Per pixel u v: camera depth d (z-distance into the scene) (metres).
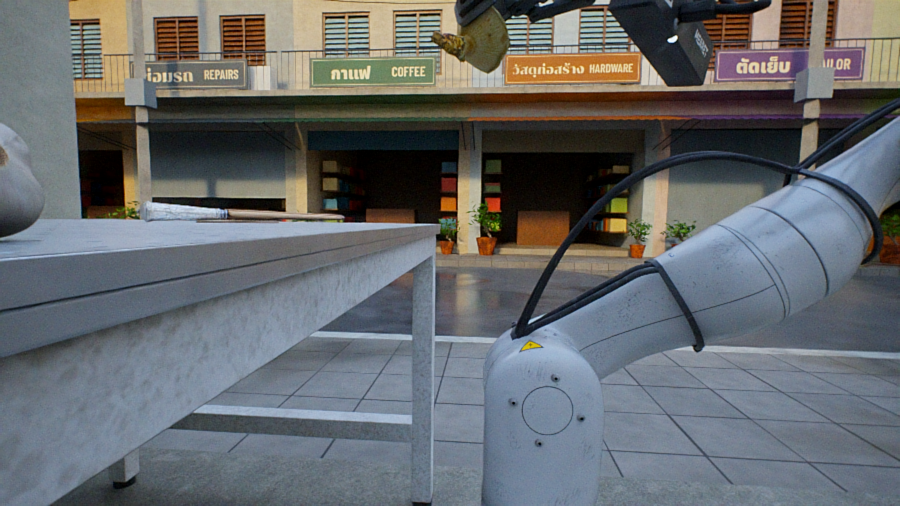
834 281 0.325
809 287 0.324
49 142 1.250
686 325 0.357
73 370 0.132
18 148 0.172
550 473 0.332
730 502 1.163
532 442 0.329
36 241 0.166
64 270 0.116
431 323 1.072
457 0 0.377
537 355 0.329
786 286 0.322
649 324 0.371
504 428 0.333
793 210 0.333
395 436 1.105
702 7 0.249
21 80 1.172
